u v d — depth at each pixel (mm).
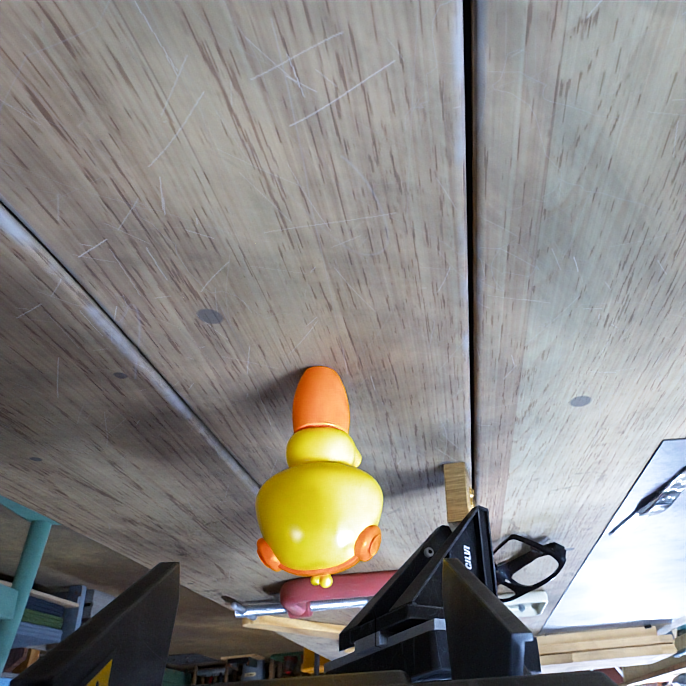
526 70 165
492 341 274
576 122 181
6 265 213
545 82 169
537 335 273
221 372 278
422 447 366
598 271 239
